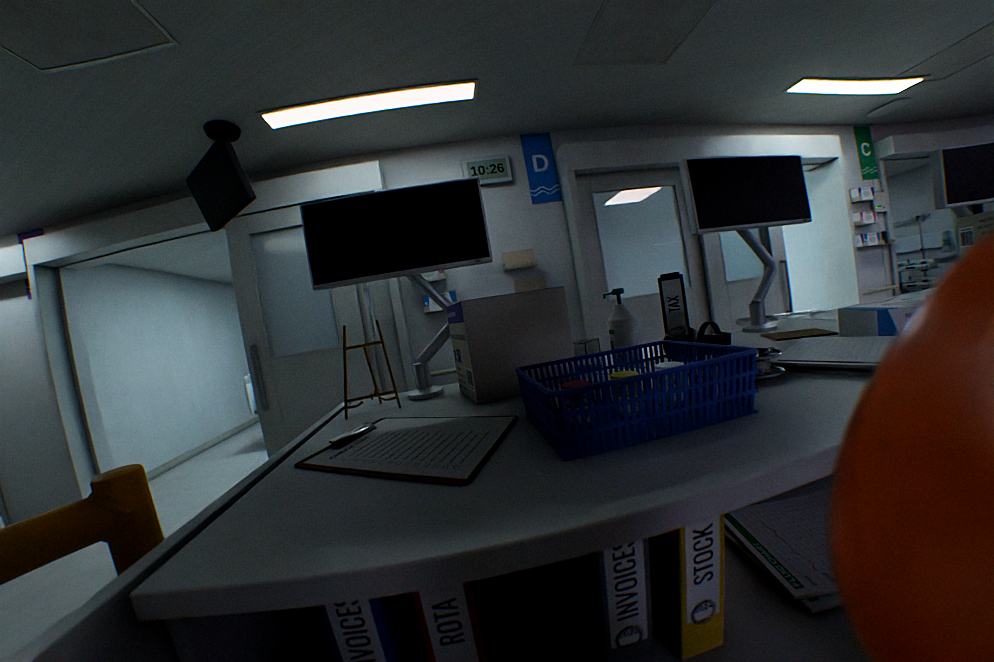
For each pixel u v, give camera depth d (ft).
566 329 2.431
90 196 6.182
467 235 2.657
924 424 0.194
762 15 4.357
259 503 1.228
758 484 0.870
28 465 6.967
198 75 4.104
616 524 0.837
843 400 1.179
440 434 1.714
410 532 0.929
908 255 14.509
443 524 0.946
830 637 0.954
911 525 0.180
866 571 0.199
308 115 5.557
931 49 5.477
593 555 1.004
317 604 0.784
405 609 1.256
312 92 5.064
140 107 4.337
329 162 7.314
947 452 0.175
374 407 2.661
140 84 3.940
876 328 1.834
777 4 4.151
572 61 5.302
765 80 6.113
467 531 0.895
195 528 1.083
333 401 7.111
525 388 1.656
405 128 6.662
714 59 5.423
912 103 7.411
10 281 6.676
